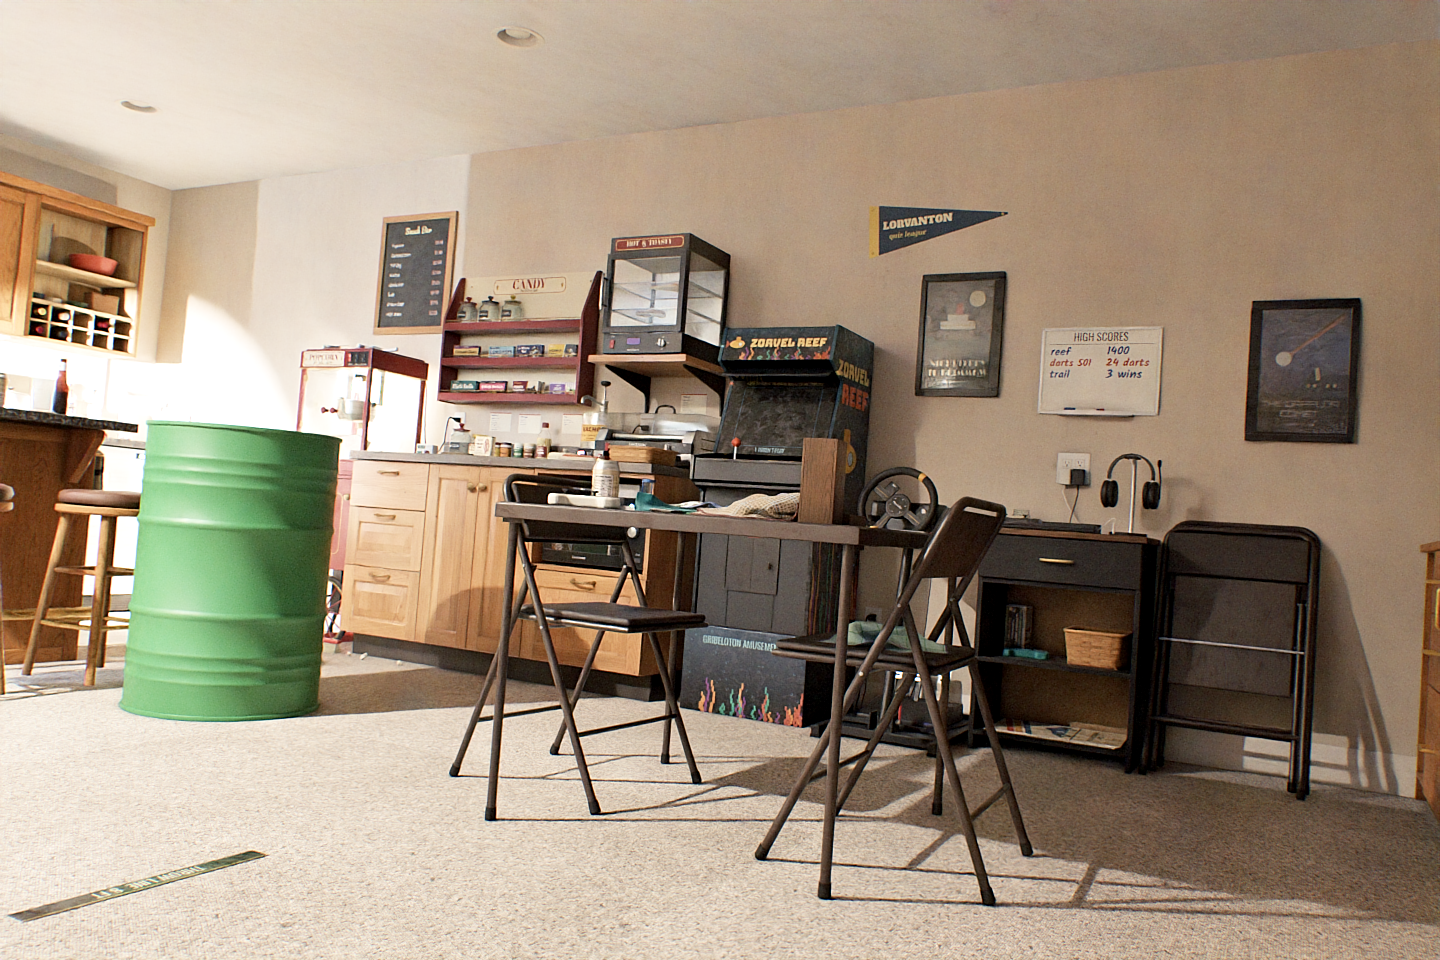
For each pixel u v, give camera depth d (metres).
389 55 4.379
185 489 3.295
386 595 4.786
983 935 1.963
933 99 4.399
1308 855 2.677
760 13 3.789
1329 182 3.718
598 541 3.033
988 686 3.926
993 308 4.203
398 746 3.136
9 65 4.778
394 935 1.764
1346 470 3.637
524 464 4.450
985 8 3.634
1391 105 3.648
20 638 4.010
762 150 4.746
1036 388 4.130
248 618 3.318
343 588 4.907
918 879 2.262
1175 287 3.925
